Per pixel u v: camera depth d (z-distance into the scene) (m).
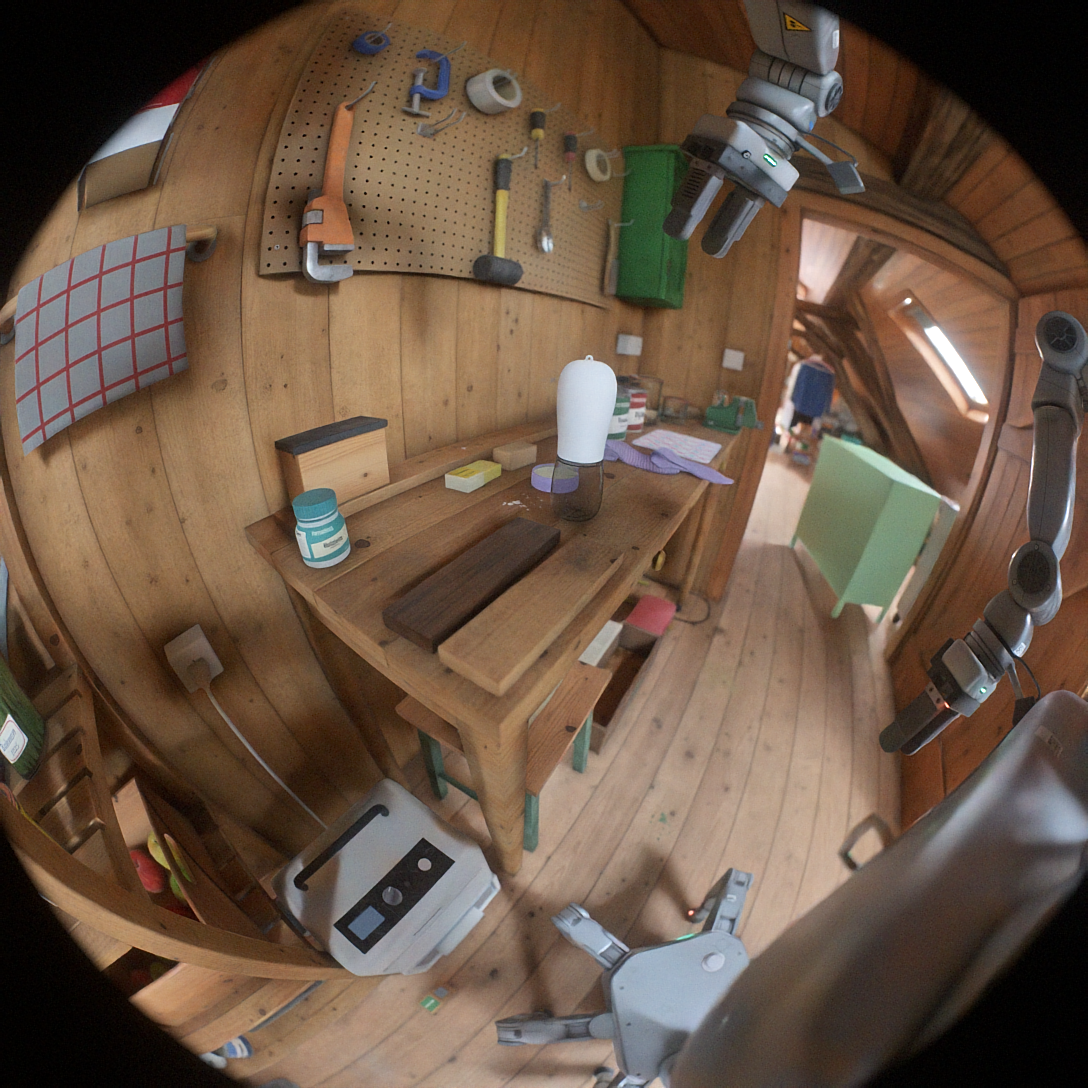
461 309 0.656
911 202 0.494
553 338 0.957
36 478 0.118
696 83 0.606
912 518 1.372
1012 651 0.162
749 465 1.469
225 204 0.195
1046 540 0.136
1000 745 0.107
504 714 0.255
